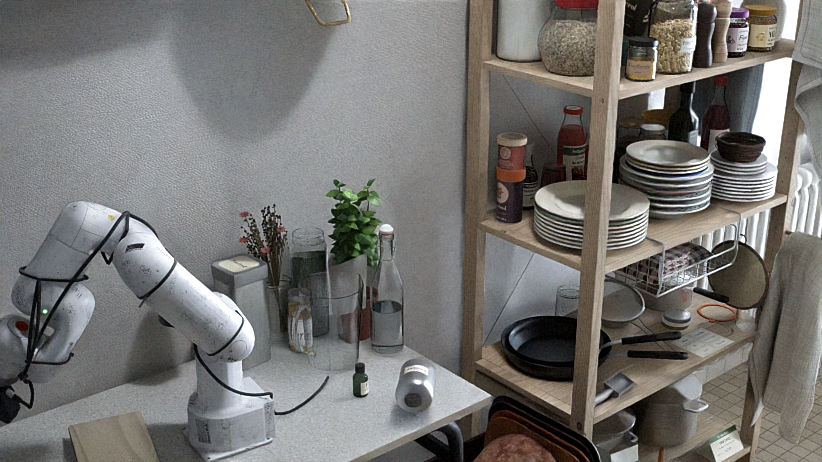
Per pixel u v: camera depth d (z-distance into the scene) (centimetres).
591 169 217.9
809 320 266.1
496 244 268.4
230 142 207.9
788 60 334.0
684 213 246.0
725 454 291.4
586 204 221.4
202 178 206.1
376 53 225.2
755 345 278.2
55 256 161.4
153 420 194.9
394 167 238.1
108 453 179.5
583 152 264.1
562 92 267.9
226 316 166.9
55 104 182.4
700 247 262.5
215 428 181.9
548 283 287.1
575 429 241.1
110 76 187.5
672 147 257.2
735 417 337.0
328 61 217.6
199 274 212.2
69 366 199.1
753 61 240.4
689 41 222.2
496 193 262.8
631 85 216.0
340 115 223.7
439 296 260.2
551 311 291.6
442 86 240.4
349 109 224.8
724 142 260.8
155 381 208.2
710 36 228.8
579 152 263.1
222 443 183.2
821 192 350.6
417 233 248.9
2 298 186.4
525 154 253.7
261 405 185.4
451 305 264.1
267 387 206.1
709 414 338.6
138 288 159.2
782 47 251.2
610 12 204.2
